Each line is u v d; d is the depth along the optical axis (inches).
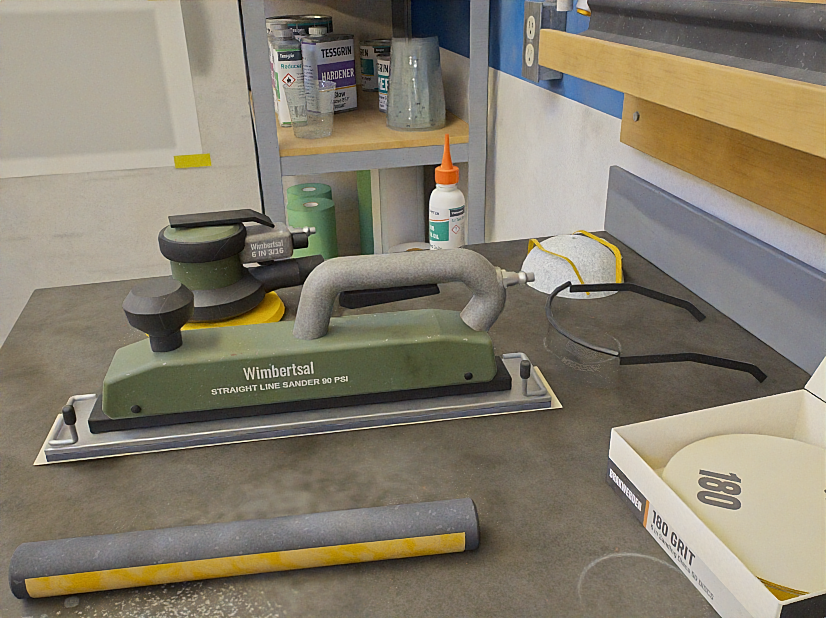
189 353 22.31
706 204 32.85
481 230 61.59
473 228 61.35
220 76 80.50
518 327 29.90
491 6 56.86
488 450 22.54
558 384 25.89
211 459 22.45
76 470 22.13
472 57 55.51
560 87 46.32
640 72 26.02
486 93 56.88
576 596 17.39
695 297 32.09
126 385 22.00
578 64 30.64
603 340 28.74
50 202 82.01
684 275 32.92
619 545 18.84
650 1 28.29
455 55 67.61
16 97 76.96
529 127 52.09
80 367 27.75
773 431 22.25
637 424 20.52
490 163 61.37
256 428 23.00
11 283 84.71
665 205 33.77
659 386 25.63
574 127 45.01
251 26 51.26
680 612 16.92
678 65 23.75
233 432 22.93
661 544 18.71
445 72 71.51
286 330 23.55
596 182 42.99
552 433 23.26
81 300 33.25
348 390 23.26
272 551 17.68
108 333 30.24
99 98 78.71
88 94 78.32
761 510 18.51
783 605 14.86
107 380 21.92
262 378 22.61
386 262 22.47
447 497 20.63
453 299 32.47
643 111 35.53
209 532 17.83
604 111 41.07
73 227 83.65
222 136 83.14
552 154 48.71
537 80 45.42
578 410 24.40
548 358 27.56
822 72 20.54
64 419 21.75
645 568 18.13
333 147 56.13
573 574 18.00
